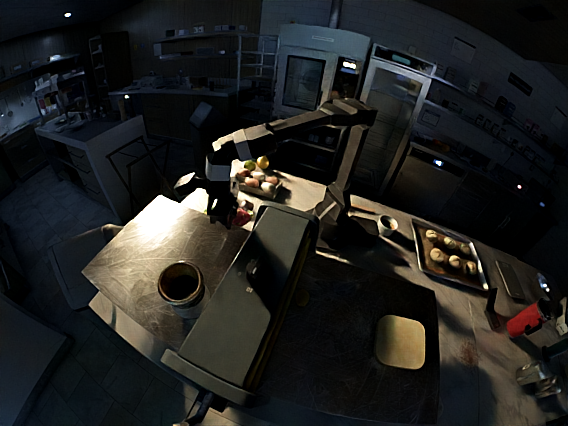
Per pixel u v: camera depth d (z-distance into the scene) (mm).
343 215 635
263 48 2140
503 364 324
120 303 335
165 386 848
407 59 1263
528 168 1453
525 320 335
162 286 290
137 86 2868
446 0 887
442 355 394
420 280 589
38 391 468
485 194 1651
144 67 2822
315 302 400
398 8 1336
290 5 1709
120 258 412
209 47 2348
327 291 421
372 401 252
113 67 2512
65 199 1820
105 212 1772
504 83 1241
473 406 259
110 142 1270
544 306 289
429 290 431
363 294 420
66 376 660
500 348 369
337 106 426
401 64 1315
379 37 1654
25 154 1831
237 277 319
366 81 1545
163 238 477
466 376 332
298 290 418
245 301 291
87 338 903
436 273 610
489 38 1033
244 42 2191
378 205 874
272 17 1871
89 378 722
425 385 261
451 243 678
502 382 281
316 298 407
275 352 319
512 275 586
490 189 1588
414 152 1773
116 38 2229
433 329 352
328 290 423
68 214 1659
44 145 1638
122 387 763
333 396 263
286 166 2756
